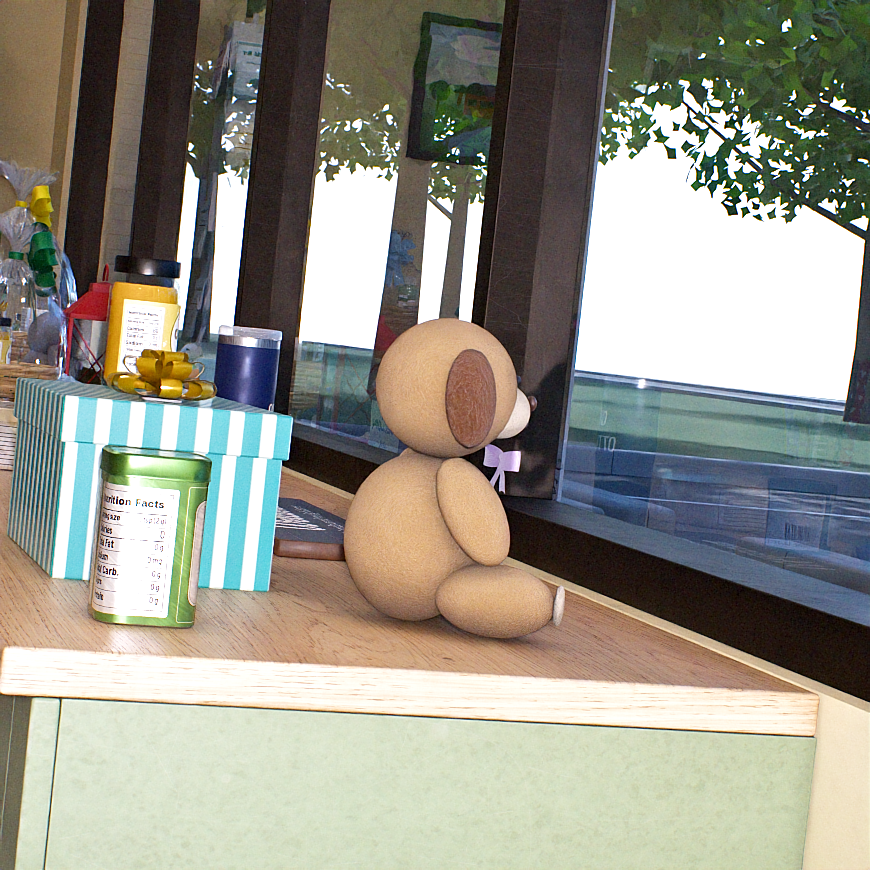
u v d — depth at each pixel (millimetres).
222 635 1387
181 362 1639
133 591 1384
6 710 1387
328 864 1319
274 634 1417
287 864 1312
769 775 1405
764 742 1402
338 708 1315
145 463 1379
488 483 1489
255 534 1631
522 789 1354
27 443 1762
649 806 1381
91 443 1581
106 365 1779
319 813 1315
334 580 1763
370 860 1327
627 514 7988
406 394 1501
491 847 1351
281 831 1309
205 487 1398
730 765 1396
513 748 1350
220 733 1293
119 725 1274
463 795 1342
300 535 1954
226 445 1614
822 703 1416
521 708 1350
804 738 1411
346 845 1322
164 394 1625
